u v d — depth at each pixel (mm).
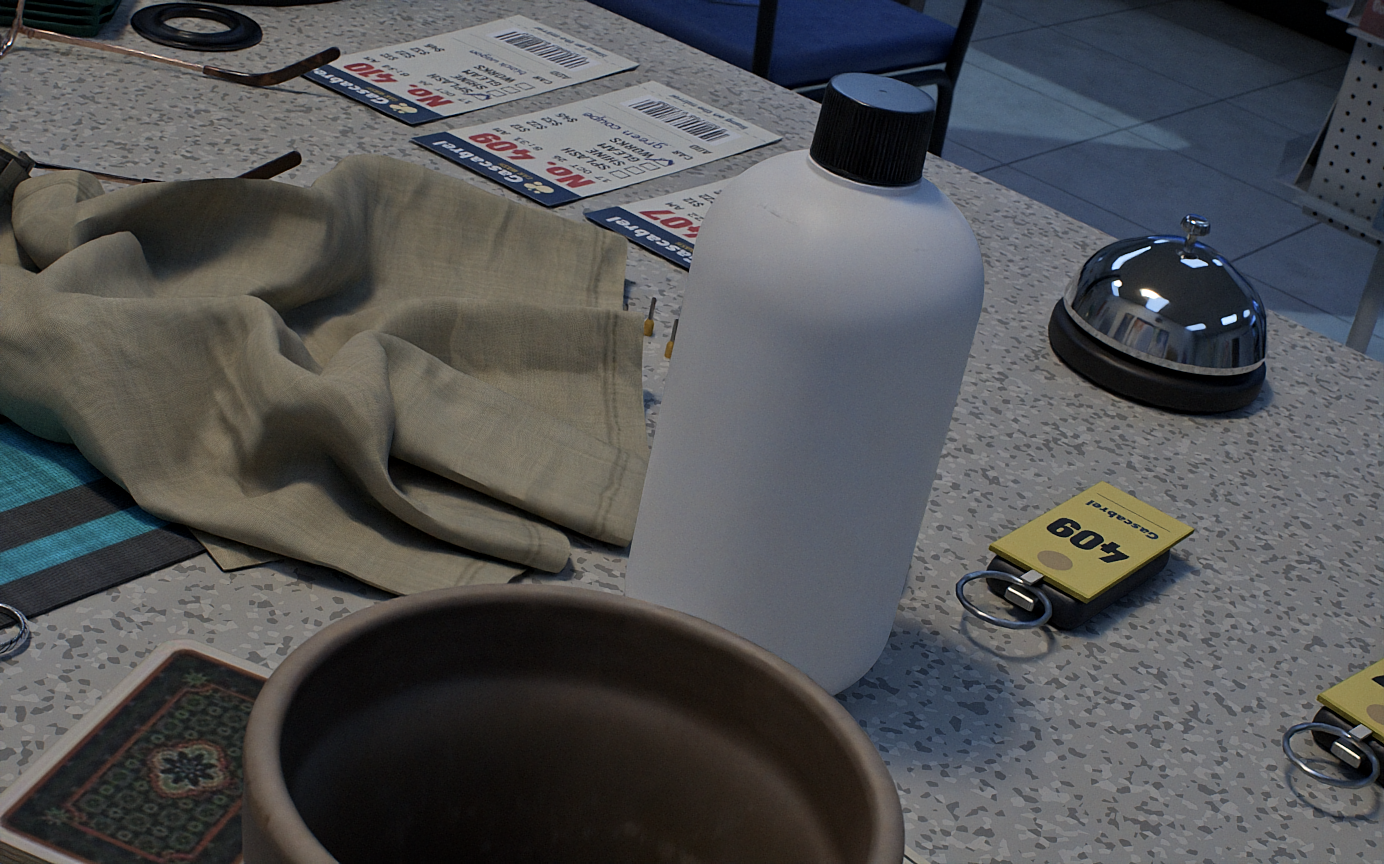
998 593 640
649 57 1021
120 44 905
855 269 493
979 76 4292
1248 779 577
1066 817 546
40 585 543
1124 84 4462
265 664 536
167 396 599
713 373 514
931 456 530
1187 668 622
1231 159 4157
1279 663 635
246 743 351
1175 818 554
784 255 496
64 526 569
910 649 603
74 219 644
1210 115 4396
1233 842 549
